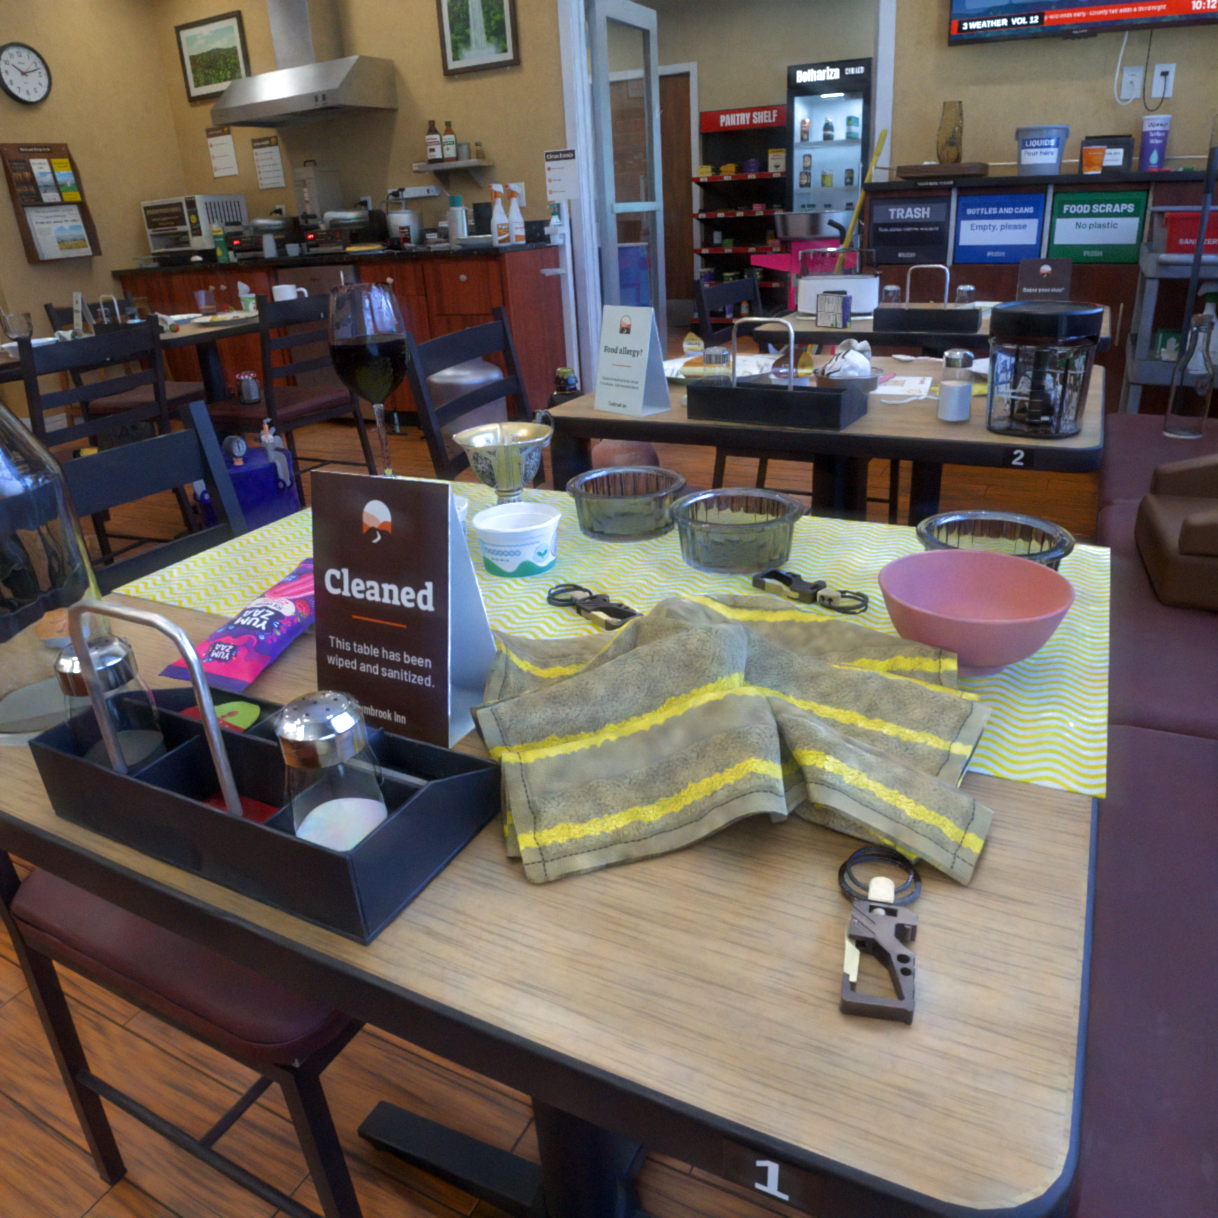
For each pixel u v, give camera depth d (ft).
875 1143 0.924
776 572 2.304
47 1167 3.448
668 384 4.936
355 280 14.971
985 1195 0.864
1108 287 10.381
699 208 24.540
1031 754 1.549
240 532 3.443
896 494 8.400
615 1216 2.985
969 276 11.031
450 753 1.530
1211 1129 1.816
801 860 1.342
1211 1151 1.773
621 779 1.432
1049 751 1.553
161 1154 3.496
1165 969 2.220
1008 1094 0.964
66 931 2.510
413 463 13.448
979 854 1.328
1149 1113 1.867
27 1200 3.319
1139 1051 2.010
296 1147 3.512
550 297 14.744
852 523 2.690
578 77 14.030
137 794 1.360
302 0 14.736
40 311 16.254
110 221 17.175
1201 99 10.548
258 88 15.352
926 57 11.729
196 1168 3.437
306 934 1.254
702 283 7.263
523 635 2.104
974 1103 0.958
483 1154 3.290
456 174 15.585
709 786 1.366
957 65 11.603
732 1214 3.186
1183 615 4.039
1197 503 4.550
